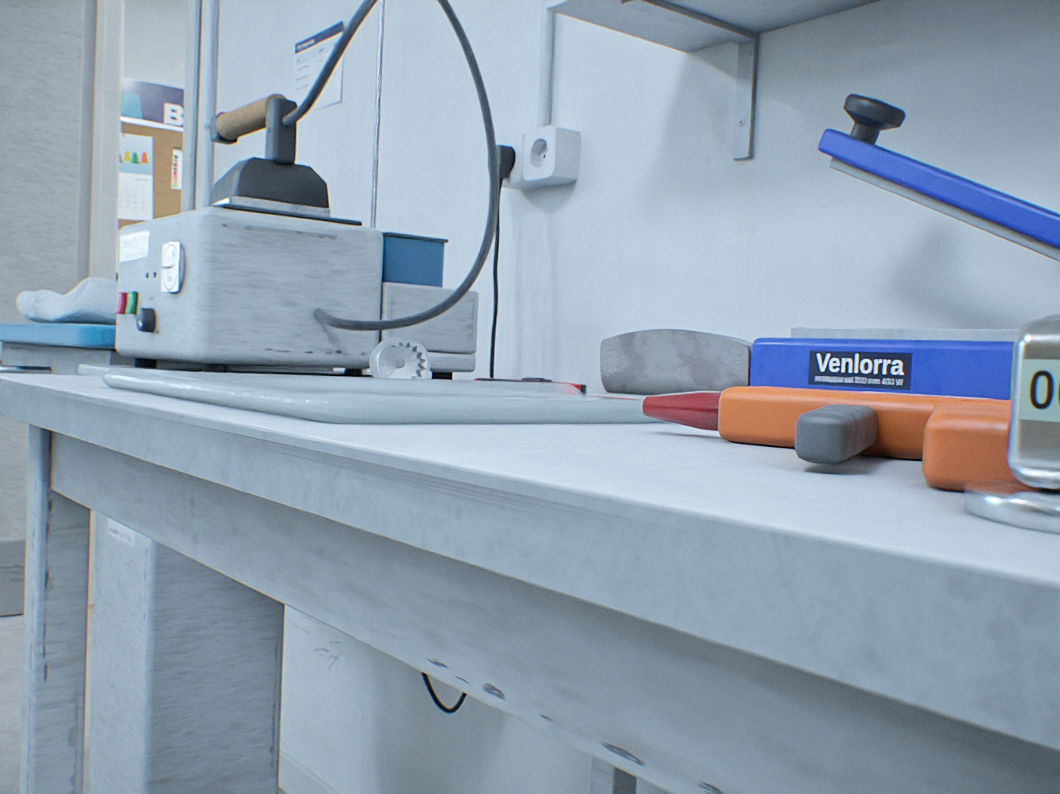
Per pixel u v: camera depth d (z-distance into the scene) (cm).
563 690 32.8
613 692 31.0
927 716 23.0
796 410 42.1
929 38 101.3
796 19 112.2
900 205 103.6
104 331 132.9
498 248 145.9
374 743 183.3
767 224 116.6
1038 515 22.3
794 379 93.2
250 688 150.1
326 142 200.3
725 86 121.6
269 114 113.5
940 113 100.3
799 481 30.3
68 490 77.8
